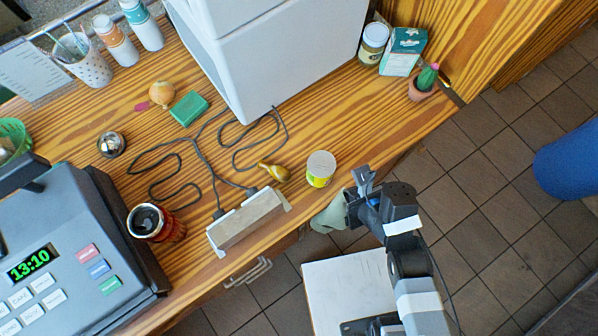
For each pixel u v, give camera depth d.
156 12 2.243
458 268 1.733
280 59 0.784
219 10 0.551
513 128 1.957
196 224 0.918
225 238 0.807
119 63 1.070
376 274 0.839
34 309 0.706
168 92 0.974
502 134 1.948
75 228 0.730
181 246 0.901
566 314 1.418
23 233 0.722
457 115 1.987
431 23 0.900
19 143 0.994
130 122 1.011
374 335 0.681
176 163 0.971
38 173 0.689
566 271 1.718
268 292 1.713
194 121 1.006
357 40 0.943
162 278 0.838
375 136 0.986
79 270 0.728
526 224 1.792
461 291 1.699
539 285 1.701
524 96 2.019
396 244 0.598
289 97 0.978
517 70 1.818
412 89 0.964
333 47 0.892
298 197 0.936
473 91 0.934
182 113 0.979
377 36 0.936
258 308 1.691
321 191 0.940
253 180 0.952
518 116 1.981
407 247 0.603
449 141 1.939
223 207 0.931
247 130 0.990
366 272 0.840
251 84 0.797
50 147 0.992
